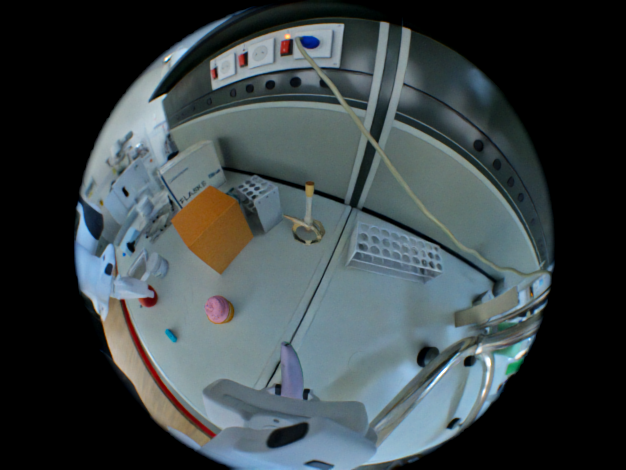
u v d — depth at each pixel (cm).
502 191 13.5
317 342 24.8
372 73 14.1
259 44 9.9
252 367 20.6
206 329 23.3
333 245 36.9
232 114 31.9
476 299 27.2
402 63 9.1
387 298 30.1
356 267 33.4
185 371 15.7
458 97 8.1
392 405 10.9
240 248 33.8
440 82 8.1
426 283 32.0
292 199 45.7
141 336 15.1
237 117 32.7
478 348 11.4
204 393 6.6
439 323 25.7
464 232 29.8
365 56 11.0
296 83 20.7
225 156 49.5
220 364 19.5
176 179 30.9
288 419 6.6
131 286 12.2
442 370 11.7
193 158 32.7
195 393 12.8
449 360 12.6
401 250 27.7
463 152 16.5
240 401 8.5
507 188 11.6
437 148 20.2
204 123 36.7
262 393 11.4
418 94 13.4
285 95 24.1
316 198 46.5
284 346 16.2
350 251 31.9
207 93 24.2
